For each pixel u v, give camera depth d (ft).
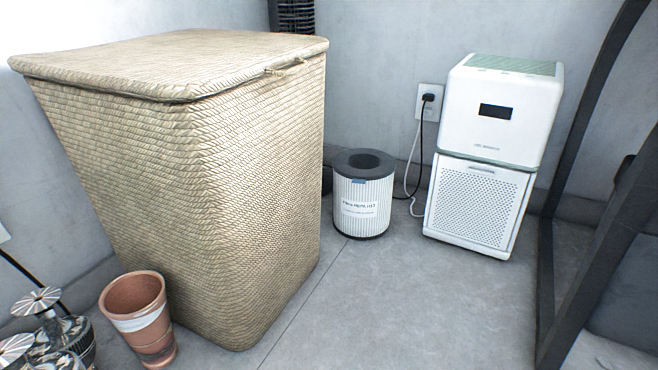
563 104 3.286
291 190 2.383
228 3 3.451
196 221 1.817
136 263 2.455
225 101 1.597
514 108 2.579
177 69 1.637
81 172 2.150
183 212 1.821
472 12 3.281
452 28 3.422
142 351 2.212
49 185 2.384
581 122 3.051
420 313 2.753
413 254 3.320
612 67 3.004
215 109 1.556
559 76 2.533
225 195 1.781
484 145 2.808
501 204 2.958
